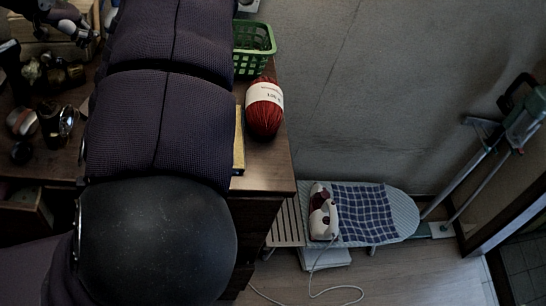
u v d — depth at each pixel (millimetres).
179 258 188
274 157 763
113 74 208
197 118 209
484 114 1350
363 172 1579
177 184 208
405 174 1640
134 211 185
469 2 916
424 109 1289
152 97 199
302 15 933
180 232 191
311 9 920
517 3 911
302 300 1405
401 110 1281
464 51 1073
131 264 176
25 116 631
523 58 1107
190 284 191
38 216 585
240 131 766
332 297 1440
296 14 928
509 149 1337
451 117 1343
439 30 1001
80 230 186
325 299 1428
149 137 195
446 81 1180
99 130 203
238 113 797
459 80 1181
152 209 189
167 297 185
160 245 183
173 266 185
